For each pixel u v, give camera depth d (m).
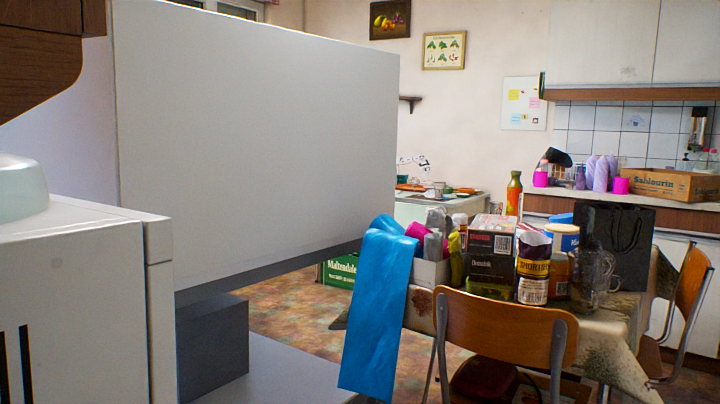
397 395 2.342
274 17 4.172
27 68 0.337
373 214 1.833
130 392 0.483
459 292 1.293
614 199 2.722
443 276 1.439
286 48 1.393
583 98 3.030
